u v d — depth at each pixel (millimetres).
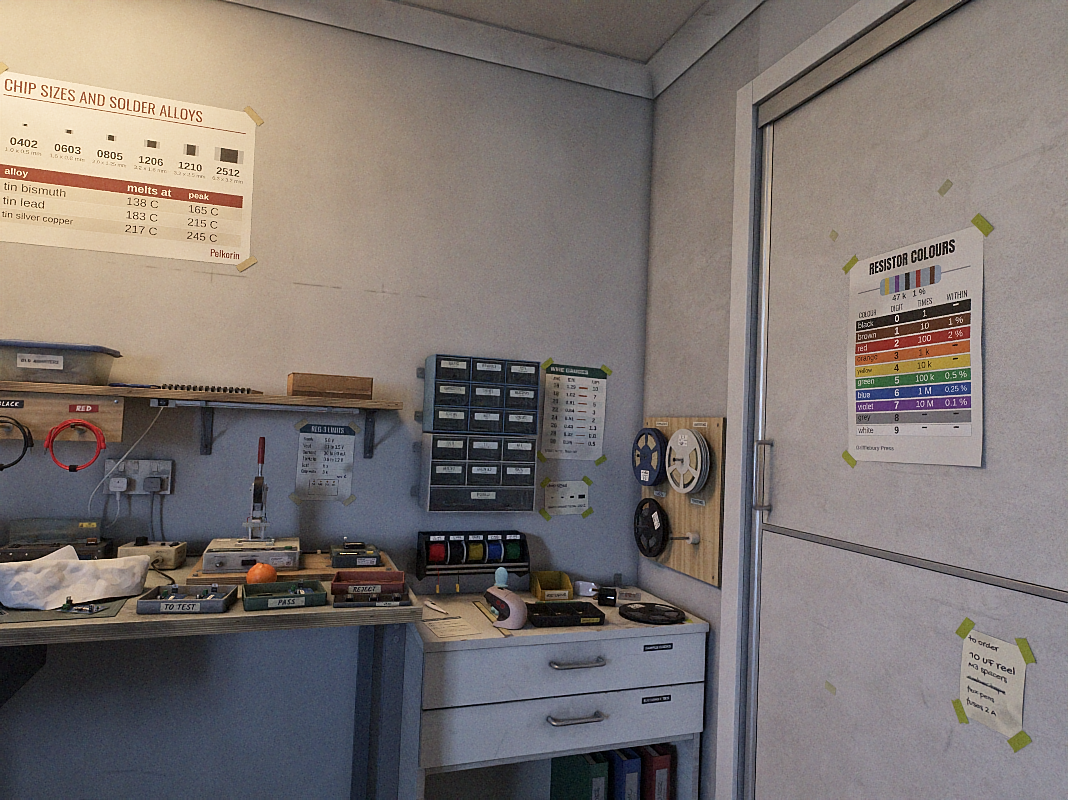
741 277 1724
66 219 1678
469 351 2020
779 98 1650
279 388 1837
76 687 1663
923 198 1273
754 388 1704
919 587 1238
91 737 1671
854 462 1396
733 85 1831
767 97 1681
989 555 1117
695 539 1840
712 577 1780
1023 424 1076
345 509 1889
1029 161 1089
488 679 1570
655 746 1829
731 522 1710
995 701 1094
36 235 1656
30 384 1461
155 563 1521
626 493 2187
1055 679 1012
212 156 1794
